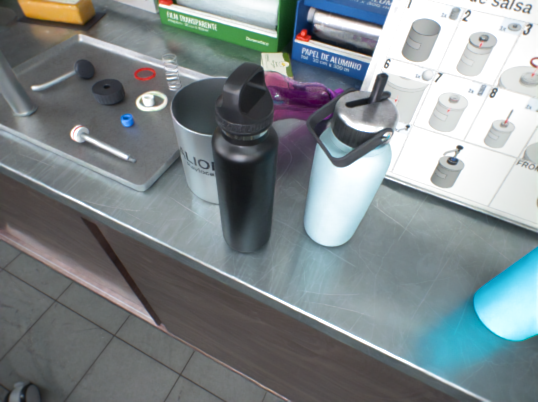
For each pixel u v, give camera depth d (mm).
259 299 477
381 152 356
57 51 796
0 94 692
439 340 425
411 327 433
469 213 554
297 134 658
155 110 680
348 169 360
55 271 1284
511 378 401
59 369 1184
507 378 401
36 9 869
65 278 1394
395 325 434
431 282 474
